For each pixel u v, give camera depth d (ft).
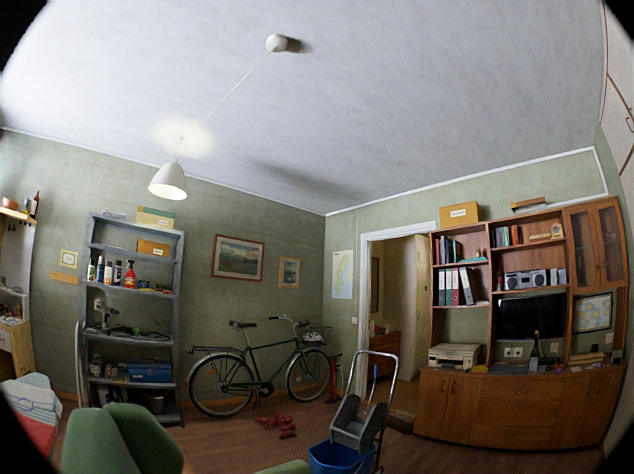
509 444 3.309
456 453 4.085
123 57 2.676
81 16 1.311
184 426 4.957
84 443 0.556
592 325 3.430
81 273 4.037
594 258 3.315
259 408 7.368
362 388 8.681
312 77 3.969
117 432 0.989
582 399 2.368
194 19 2.429
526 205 5.402
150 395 4.763
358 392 8.634
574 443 1.906
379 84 4.046
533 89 3.143
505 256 5.903
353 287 10.045
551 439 2.507
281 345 9.367
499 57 2.768
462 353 5.325
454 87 3.784
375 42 3.101
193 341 7.046
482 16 2.123
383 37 2.981
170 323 6.598
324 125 5.435
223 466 3.676
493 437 3.723
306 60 3.562
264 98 4.512
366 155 6.668
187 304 7.177
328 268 11.319
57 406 0.950
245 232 9.115
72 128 4.053
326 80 4.039
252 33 2.920
